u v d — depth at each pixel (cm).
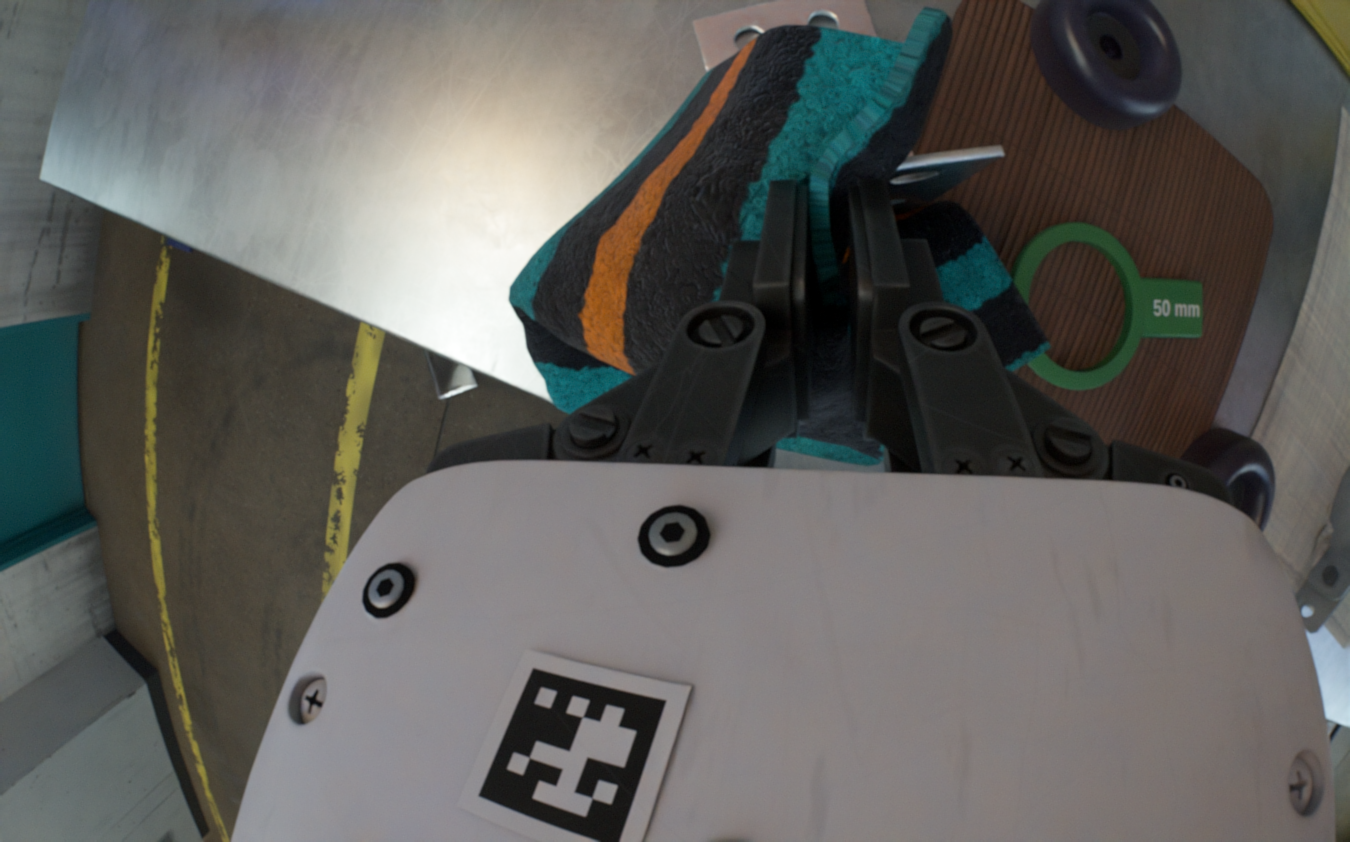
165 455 138.8
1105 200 16.5
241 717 167.0
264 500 133.4
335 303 22.8
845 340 11.5
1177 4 13.3
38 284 105.1
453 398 116.0
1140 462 5.6
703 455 6.0
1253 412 17.2
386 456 122.4
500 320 21.8
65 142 23.7
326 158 21.2
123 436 142.2
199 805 211.5
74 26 73.6
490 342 22.1
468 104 19.8
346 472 125.5
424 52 19.4
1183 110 14.8
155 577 156.6
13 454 115.4
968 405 5.8
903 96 8.0
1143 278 16.4
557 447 7.4
